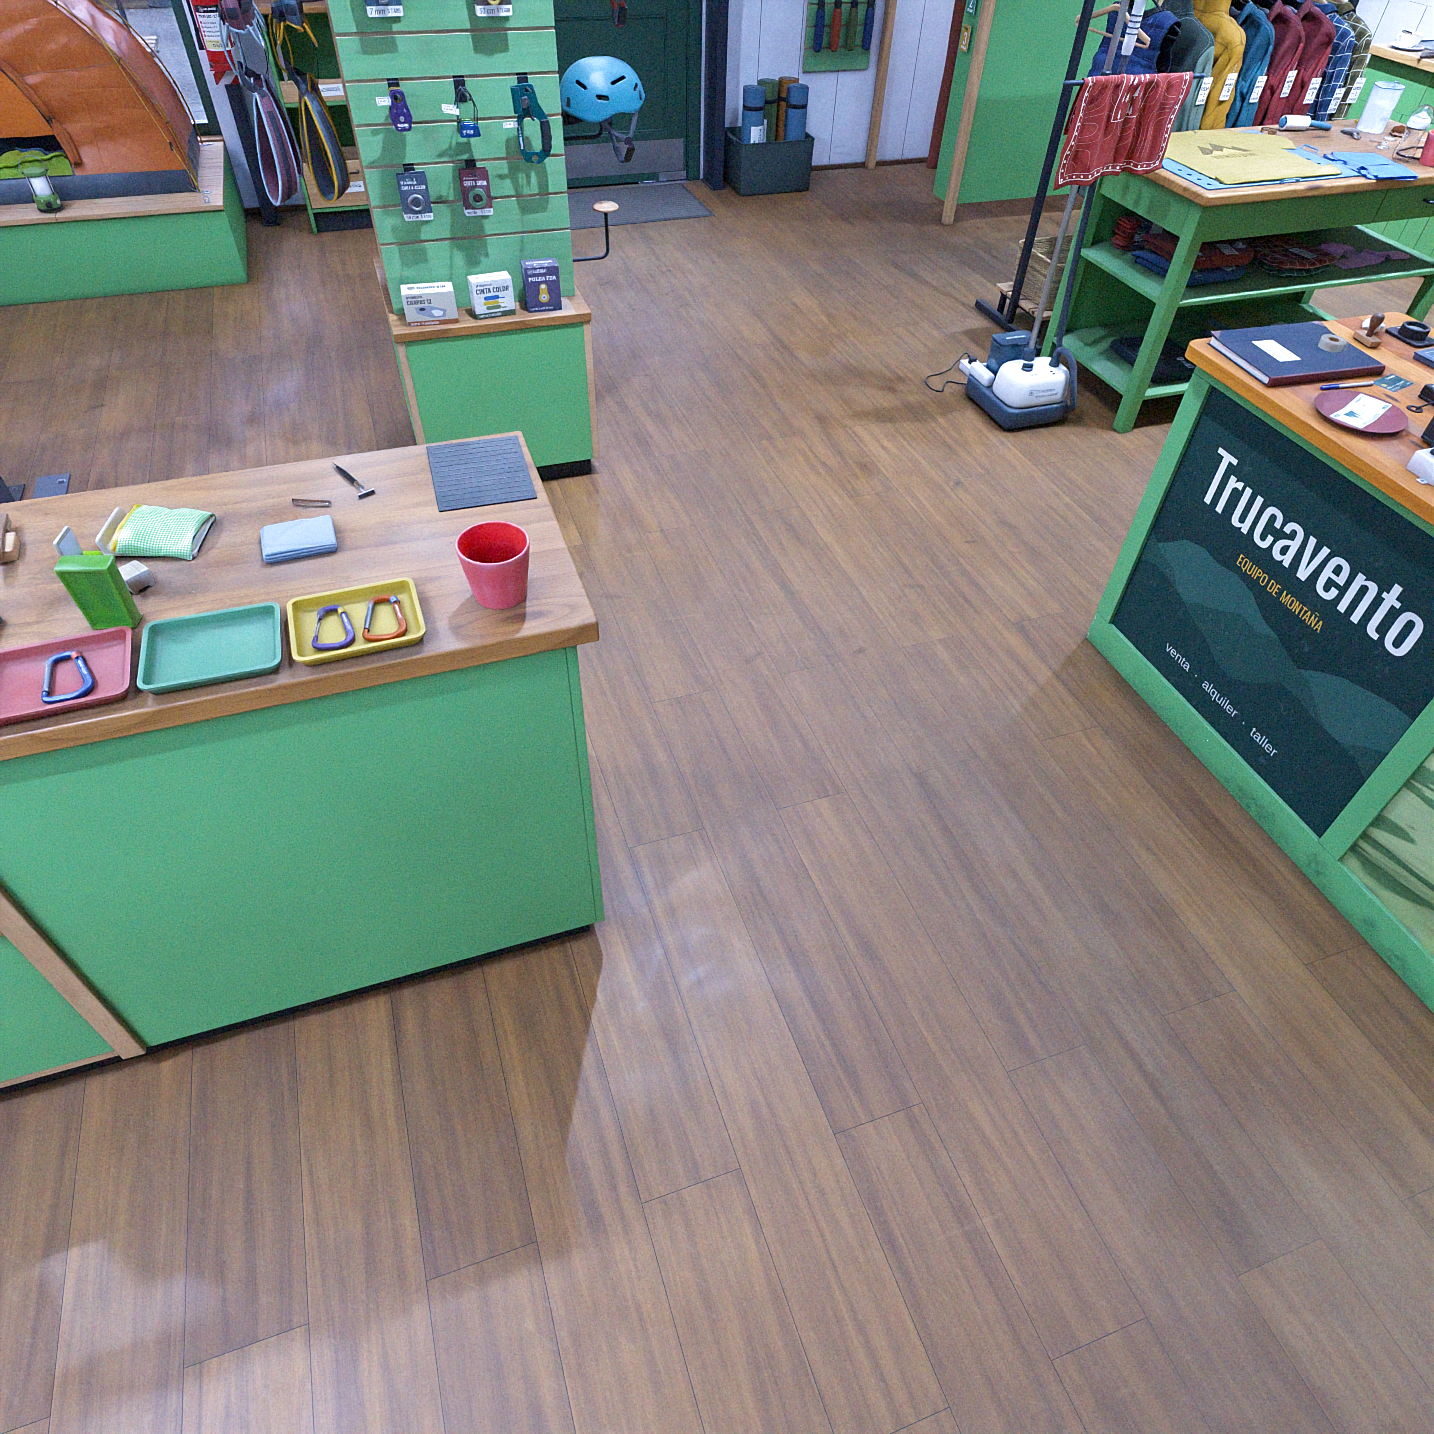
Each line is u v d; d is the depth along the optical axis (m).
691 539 3.130
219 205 4.160
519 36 2.519
